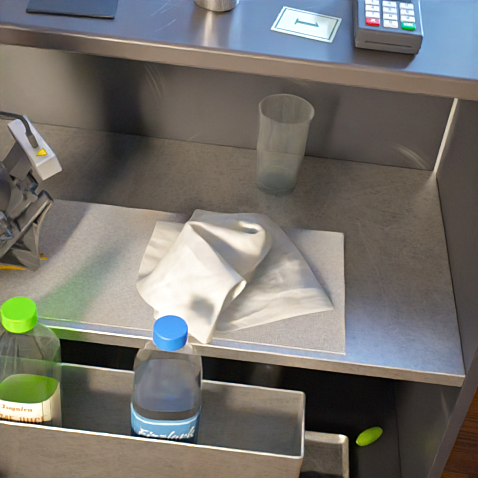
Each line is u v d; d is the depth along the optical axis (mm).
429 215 1289
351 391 1474
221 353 1071
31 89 1335
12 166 1022
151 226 1212
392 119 1319
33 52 1293
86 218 1212
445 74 1093
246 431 1158
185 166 1324
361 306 1137
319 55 1100
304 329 1094
